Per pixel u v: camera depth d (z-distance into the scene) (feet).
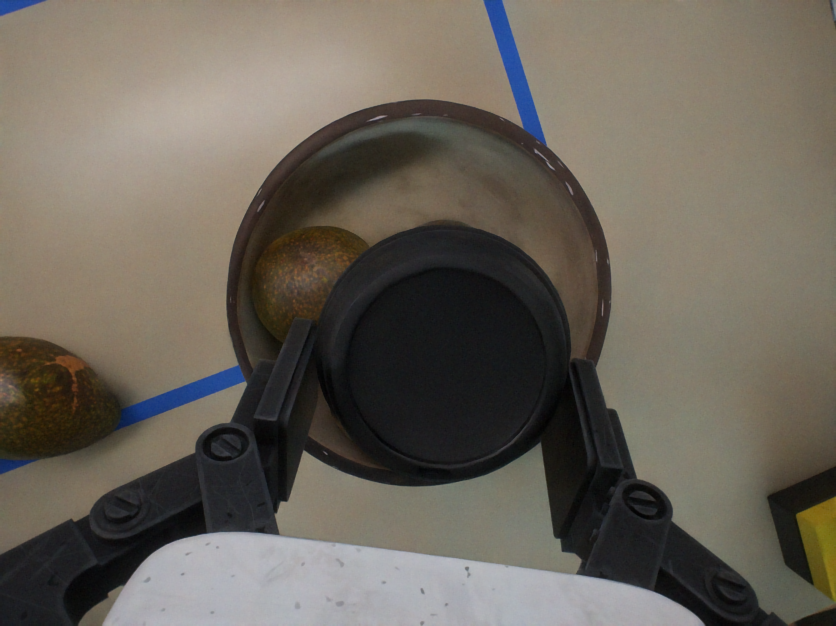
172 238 1.317
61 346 1.315
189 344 1.351
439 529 1.490
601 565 0.367
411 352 0.471
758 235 1.504
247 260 1.079
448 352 0.472
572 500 0.456
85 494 1.363
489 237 0.484
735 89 1.446
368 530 1.465
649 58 1.408
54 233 1.283
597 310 1.143
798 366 1.567
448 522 1.491
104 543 0.362
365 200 1.297
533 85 1.380
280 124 1.317
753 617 0.372
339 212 1.288
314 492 1.435
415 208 1.328
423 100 1.050
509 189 1.282
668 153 1.444
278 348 1.237
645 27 1.398
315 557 0.321
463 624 0.297
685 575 0.390
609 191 1.437
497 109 1.376
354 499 1.450
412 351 0.471
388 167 1.270
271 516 0.364
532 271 0.482
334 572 0.314
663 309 1.495
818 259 1.535
